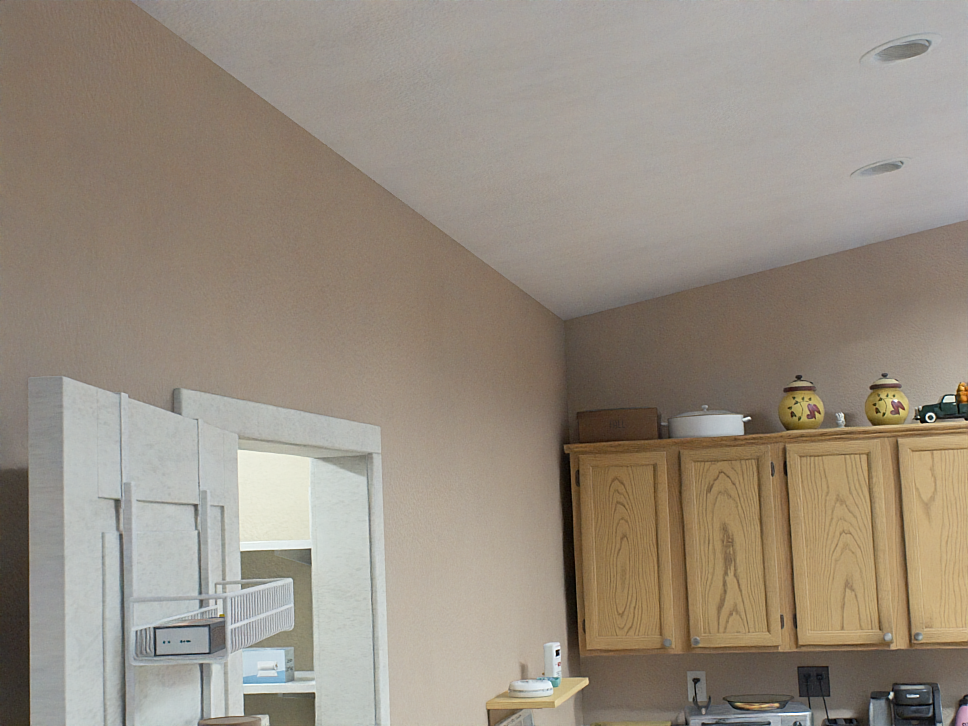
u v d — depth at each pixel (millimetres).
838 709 5482
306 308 2875
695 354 5736
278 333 2715
